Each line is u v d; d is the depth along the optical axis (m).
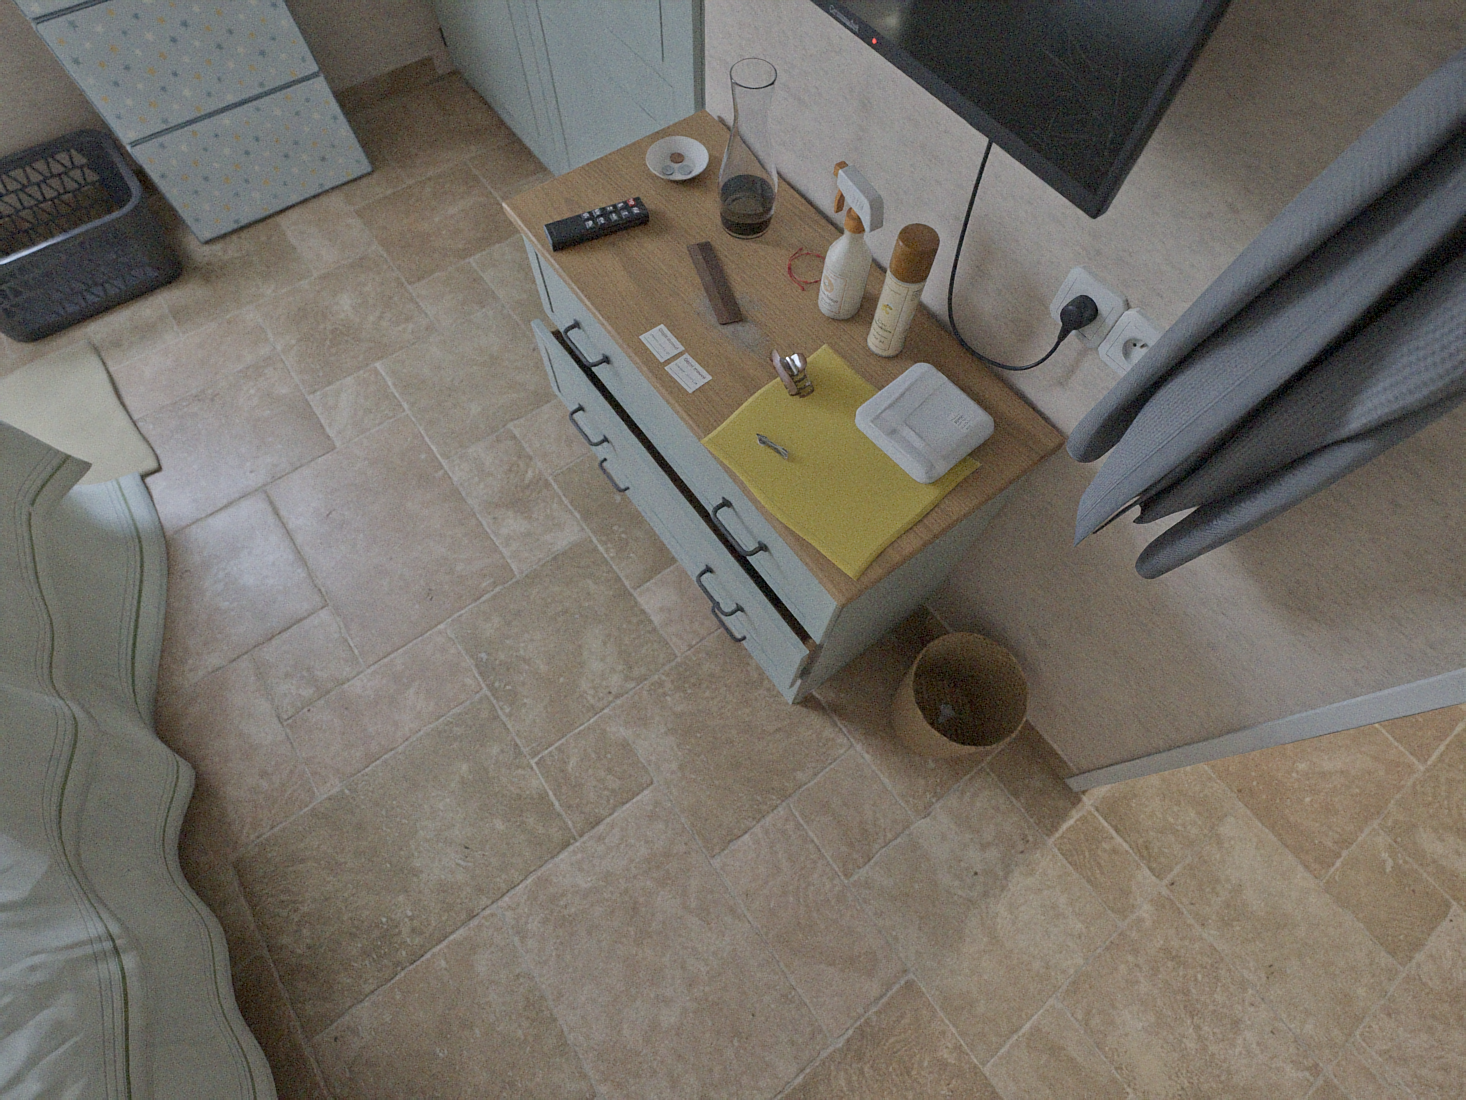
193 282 2.182
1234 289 0.581
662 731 1.657
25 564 1.490
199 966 1.262
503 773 1.611
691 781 1.613
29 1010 0.943
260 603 1.764
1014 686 1.488
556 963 1.461
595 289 1.131
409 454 1.949
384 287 2.190
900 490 0.992
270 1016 1.413
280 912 1.488
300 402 2.011
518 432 1.985
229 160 2.149
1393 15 0.544
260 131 2.151
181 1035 1.138
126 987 1.049
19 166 2.023
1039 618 1.370
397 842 1.548
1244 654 1.006
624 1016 1.426
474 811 1.577
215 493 1.886
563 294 1.270
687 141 1.247
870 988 1.455
